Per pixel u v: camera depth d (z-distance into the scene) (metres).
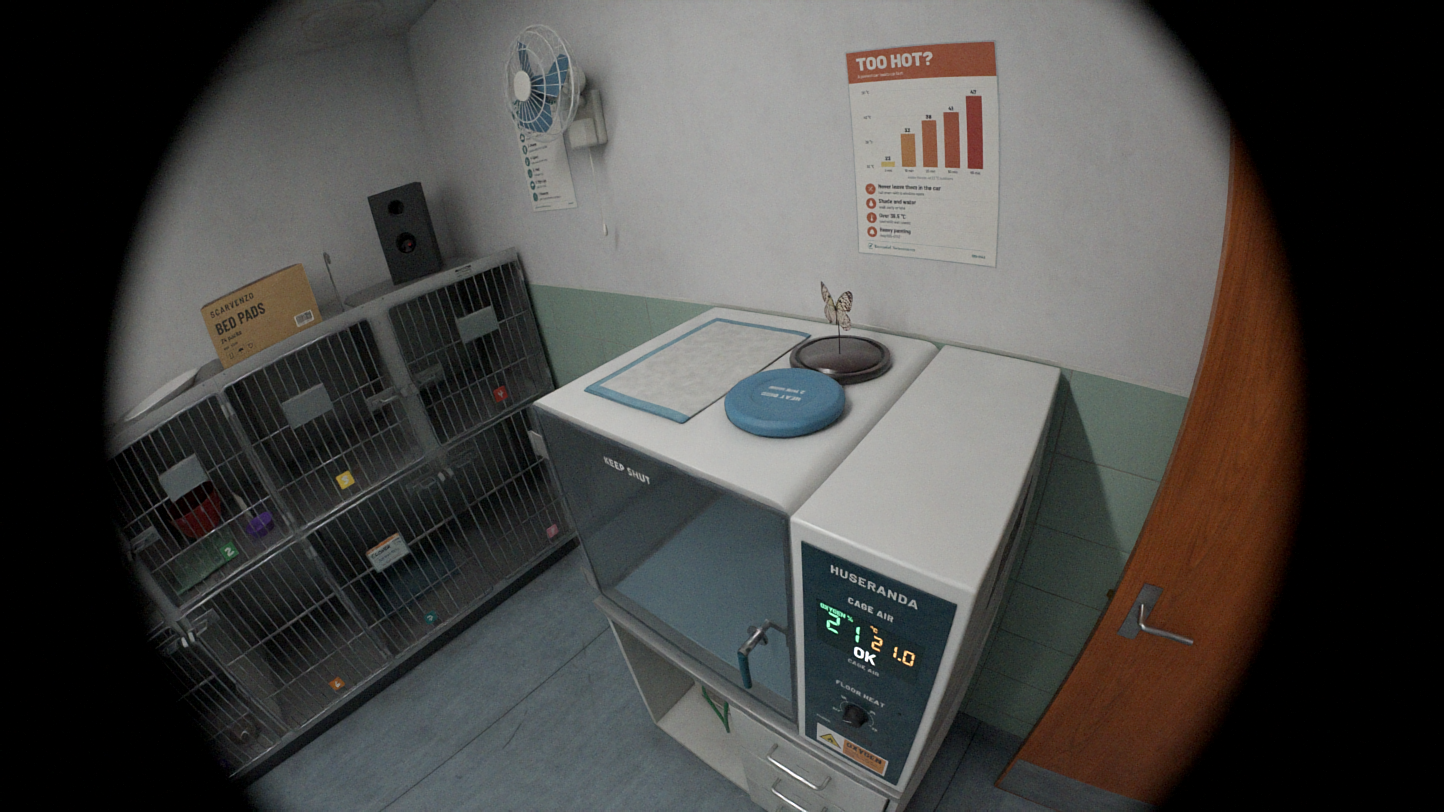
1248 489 0.557
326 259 1.431
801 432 0.780
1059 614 1.089
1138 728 0.856
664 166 1.296
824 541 0.613
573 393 1.042
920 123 0.836
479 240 2.195
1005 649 1.256
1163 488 0.672
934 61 0.757
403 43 1.872
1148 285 0.690
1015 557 1.120
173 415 1.103
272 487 1.408
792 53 0.922
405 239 1.914
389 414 2.202
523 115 1.292
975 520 0.575
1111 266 0.725
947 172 0.850
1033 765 1.142
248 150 1.521
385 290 1.907
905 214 0.946
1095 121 0.631
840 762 0.874
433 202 2.263
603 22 1.174
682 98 1.151
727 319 1.269
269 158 1.607
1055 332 0.849
